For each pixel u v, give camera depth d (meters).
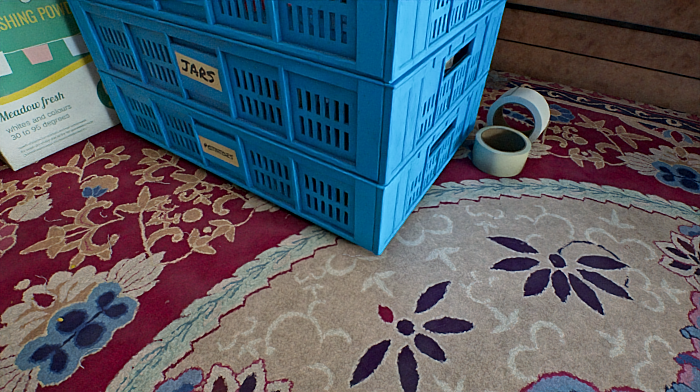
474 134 0.776
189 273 0.496
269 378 0.397
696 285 0.499
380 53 0.332
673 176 0.685
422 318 0.455
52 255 0.512
